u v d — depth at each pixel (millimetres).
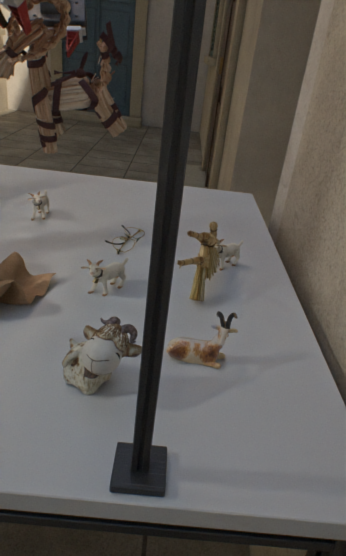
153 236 339
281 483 496
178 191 321
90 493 459
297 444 549
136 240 1017
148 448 456
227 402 601
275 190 2421
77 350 576
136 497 461
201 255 813
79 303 780
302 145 1111
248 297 867
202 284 807
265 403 608
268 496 479
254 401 609
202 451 523
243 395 617
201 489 478
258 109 2221
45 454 495
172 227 335
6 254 915
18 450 496
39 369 618
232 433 553
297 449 542
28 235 1010
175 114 299
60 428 530
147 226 1140
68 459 493
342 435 571
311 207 985
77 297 797
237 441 543
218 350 657
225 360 682
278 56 2103
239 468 508
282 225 1219
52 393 580
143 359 398
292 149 1203
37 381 597
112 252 980
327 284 838
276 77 2147
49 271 871
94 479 474
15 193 1250
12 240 977
